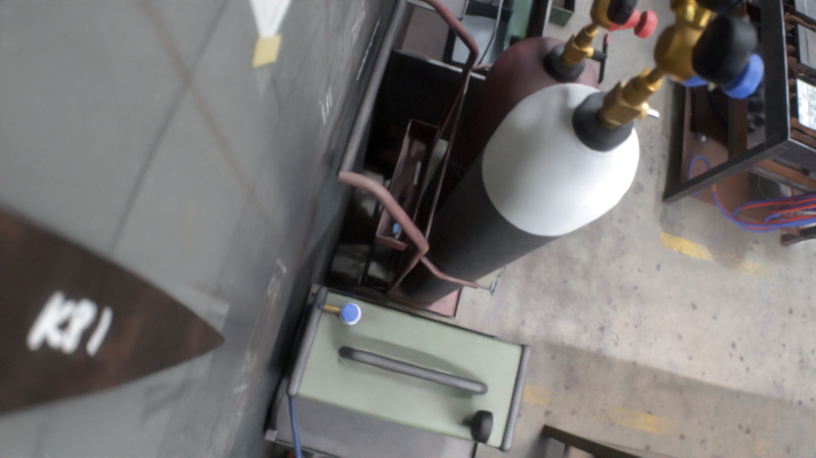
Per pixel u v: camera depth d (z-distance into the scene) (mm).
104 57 196
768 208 2303
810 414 2197
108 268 238
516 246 929
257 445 1206
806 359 2272
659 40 499
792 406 2194
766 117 1765
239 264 535
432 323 1014
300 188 770
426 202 1875
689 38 458
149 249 298
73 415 251
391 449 1241
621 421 2060
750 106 2049
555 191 694
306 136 691
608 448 1501
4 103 149
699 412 2120
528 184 714
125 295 265
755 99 2055
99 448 294
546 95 711
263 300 733
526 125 703
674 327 2210
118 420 315
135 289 275
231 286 527
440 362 994
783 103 1686
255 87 410
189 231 358
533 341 2099
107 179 228
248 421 935
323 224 1261
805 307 2348
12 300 169
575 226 779
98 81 198
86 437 272
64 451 248
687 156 2318
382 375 971
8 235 159
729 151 2019
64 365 217
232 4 309
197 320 410
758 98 2053
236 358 652
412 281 1772
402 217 982
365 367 971
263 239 619
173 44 252
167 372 392
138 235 278
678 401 2120
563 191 688
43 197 184
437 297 1829
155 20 226
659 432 2070
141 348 306
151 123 255
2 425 188
